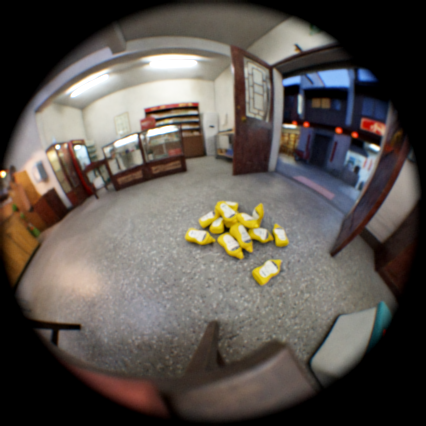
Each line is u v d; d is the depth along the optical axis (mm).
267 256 524
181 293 394
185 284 433
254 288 392
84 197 1472
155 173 1729
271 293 352
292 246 544
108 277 384
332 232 539
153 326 239
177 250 601
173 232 721
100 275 375
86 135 1341
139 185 1615
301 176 1819
